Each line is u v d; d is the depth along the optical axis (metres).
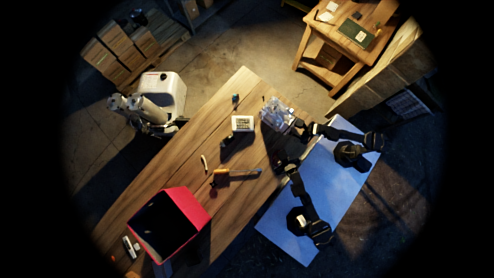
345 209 1.183
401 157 1.945
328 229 0.748
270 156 1.137
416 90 1.316
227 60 2.213
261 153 1.140
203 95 2.095
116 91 2.103
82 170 1.858
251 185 1.093
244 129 1.134
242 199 1.073
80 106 2.053
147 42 1.894
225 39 2.291
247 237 1.737
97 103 2.063
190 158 1.128
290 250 1.118
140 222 0.863
